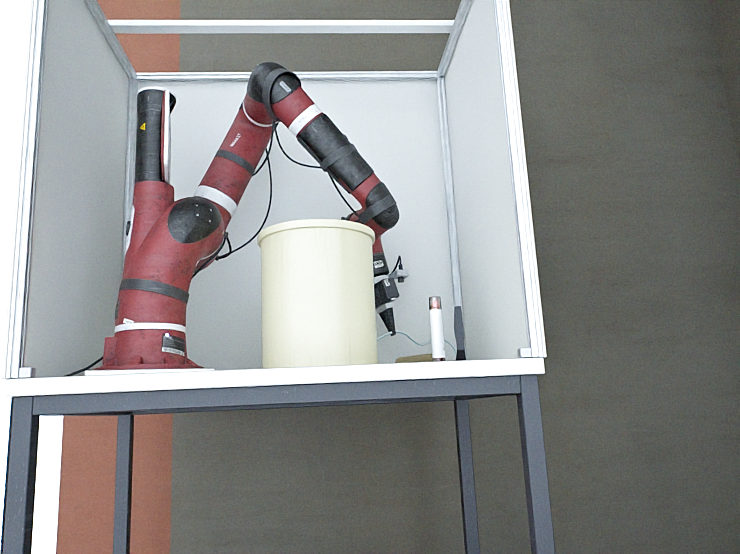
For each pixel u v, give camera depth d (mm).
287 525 1772
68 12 1352
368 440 1846
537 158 2105
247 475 1789
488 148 1408
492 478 1862
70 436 1759
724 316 2056
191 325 1667
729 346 2036
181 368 1192
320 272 1257
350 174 1475
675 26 2280
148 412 1572
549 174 2097
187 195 1742
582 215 2078
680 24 2284
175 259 1242
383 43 2134
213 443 1797
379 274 1597
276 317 1266
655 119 2187
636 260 2065
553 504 1866
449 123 1803
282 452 1813
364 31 1646
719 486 1933
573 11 2246
